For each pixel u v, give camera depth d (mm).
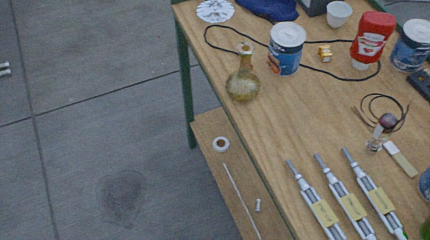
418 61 1061
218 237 1675
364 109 1023
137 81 2166
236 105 1029
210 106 2070
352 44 1063
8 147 1925
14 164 1872
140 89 2134
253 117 1008
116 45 2323
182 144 1937
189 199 1773
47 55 2275
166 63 2243
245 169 1614
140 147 1927
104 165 1870
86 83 2157
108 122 2010
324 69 1102
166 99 2096
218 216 1728
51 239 1669
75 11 2493
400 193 889
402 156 935
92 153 1907
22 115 2034
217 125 1738
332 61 1119
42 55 2275
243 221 1489
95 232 1686
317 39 1169
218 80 1078
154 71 2208
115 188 1803
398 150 943
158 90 2130
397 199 881
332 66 1108
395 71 1098
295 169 903
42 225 1703
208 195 1784
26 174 1842
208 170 1856
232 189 1564
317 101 1037
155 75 2191
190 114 1703
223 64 1111
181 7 1249
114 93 2118
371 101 1034
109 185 1811
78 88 2137
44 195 1782
